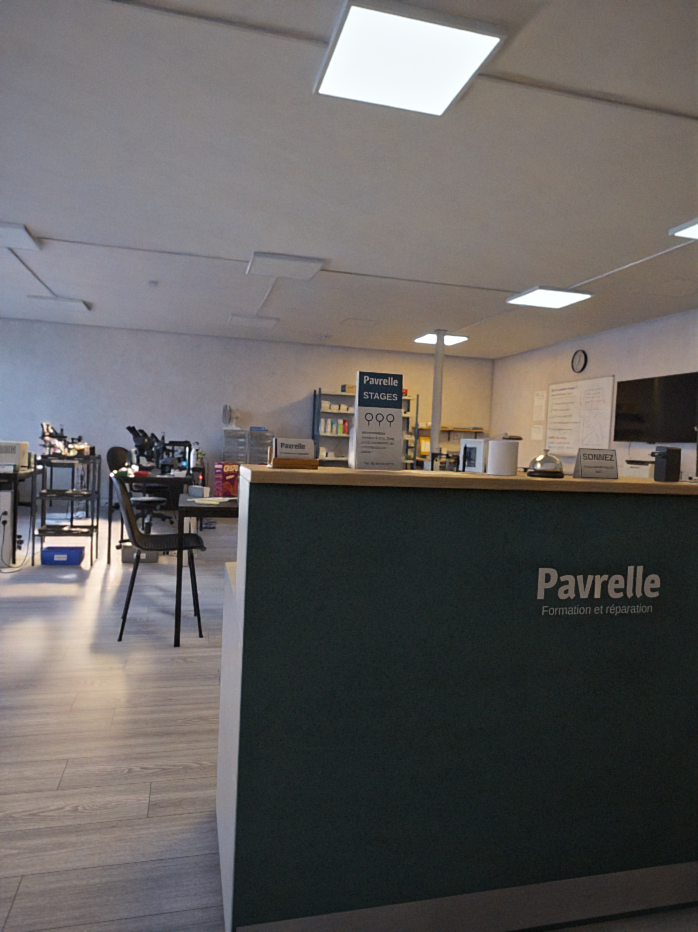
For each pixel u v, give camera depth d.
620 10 2.136
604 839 1.461
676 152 3.114
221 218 4.353
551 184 3.552
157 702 2.588
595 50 2.354
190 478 5.337
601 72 2.488
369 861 1.320
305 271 5.500
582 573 1.408
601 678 1.435
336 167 3.458
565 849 1.436
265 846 1.263
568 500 1.390
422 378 10.267
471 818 1.373
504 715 1.379
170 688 2.736
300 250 5.005
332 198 3.902
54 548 5.283
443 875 1.364
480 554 1.344
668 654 1.477
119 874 1.575
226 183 3.746
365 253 5.006
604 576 1.422
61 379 8.943
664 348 6.773
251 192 3.866
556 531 1.386
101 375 9.069
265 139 3.172
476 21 2.213
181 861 1.633
